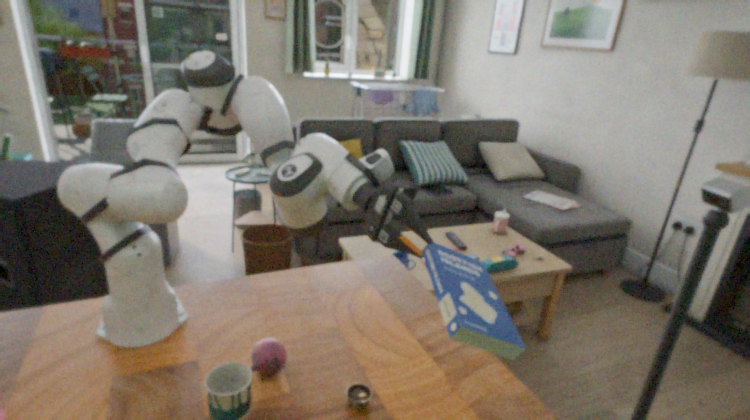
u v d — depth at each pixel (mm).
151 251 940
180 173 4348
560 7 3452
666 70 2752
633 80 2955
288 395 874
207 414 819
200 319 1079
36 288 1587
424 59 4987
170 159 945
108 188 859
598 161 3251
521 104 3949
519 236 2412
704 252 558
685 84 2655
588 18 3225
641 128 2927
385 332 1083
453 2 4807
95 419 794
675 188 2571
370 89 4332
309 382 910
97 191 861
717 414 1887
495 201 2941
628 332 2390
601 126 3206
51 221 1607
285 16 4355
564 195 3135
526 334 2303
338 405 860
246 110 963
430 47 4869
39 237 1570
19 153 3975
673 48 2705
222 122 1081
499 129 3585
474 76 4557
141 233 943
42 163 1830
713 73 2234
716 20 2483
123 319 958
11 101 3818
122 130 2446
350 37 4876
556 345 2237
